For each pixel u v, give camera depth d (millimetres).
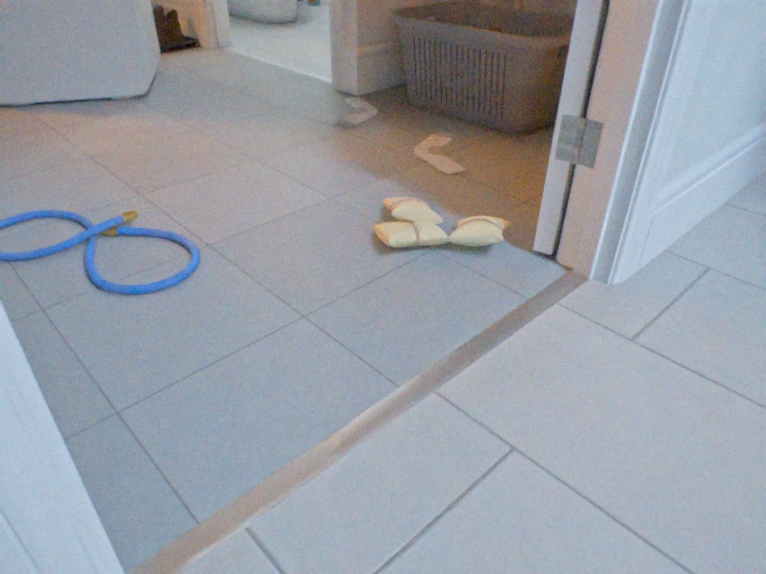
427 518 618
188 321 904
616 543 592
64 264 1045
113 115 1759
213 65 2278
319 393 774
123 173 1389
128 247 1095
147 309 931
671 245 1100
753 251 1081
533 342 861
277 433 716
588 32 842
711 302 945
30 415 351
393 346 854
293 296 961
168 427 724
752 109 1160
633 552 584
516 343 859
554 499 636
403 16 1659
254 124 1684
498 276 1010
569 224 999
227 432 717
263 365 820
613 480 657
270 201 1259
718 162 1096
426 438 709
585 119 899
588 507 628
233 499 637
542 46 1415
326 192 1297
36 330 885
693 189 1050
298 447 698
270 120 1714
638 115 839
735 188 1268
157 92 1965
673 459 681
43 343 860
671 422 729
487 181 1346
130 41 1797
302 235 1133
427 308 932
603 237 959
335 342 862
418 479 659
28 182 1347
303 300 951
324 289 978
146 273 1020
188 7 2545
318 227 1160
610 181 899
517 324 893
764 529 604
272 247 1094
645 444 700
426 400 763
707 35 835
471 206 1238
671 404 755
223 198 1272
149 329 888
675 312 922
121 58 1818
